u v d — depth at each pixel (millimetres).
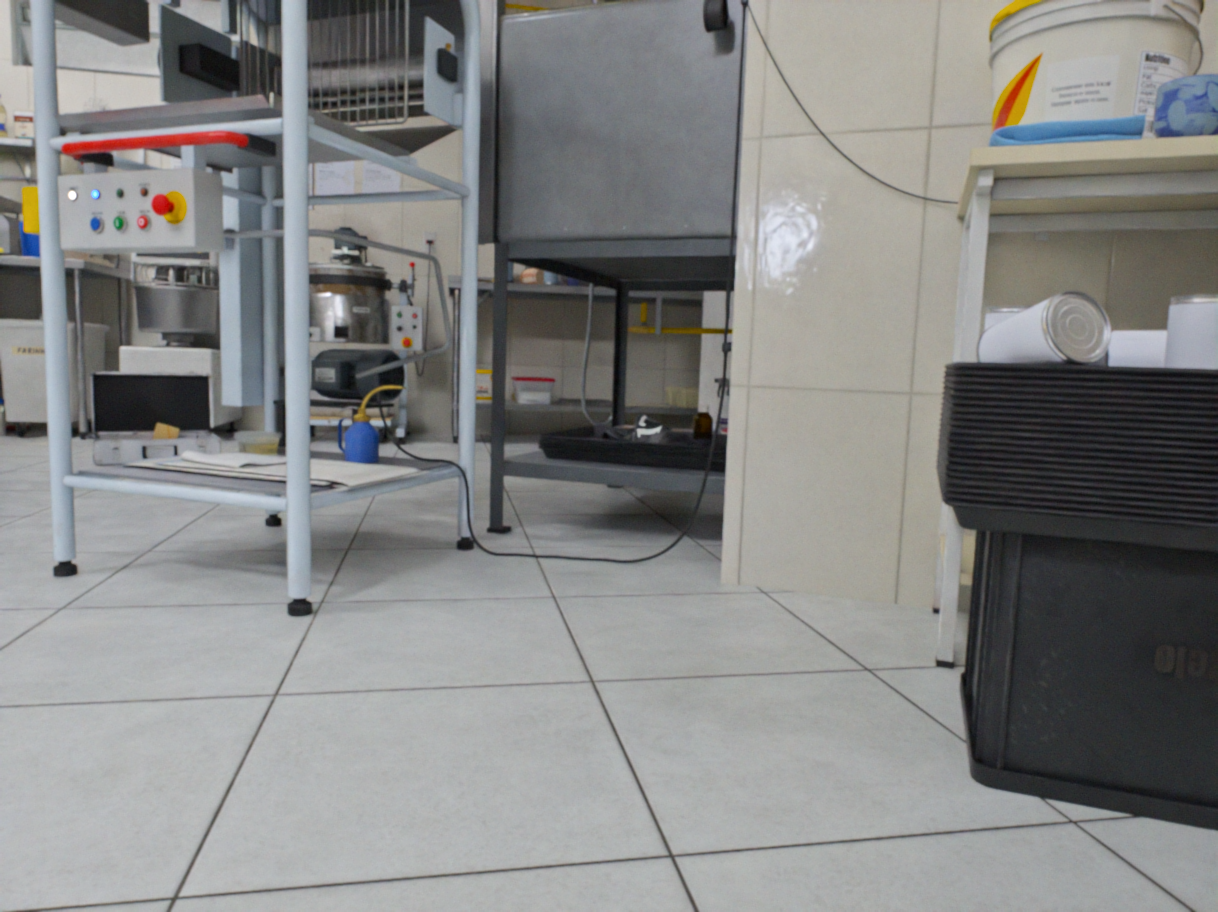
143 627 1433
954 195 1619
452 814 881
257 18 1964
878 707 1197
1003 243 1598
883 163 1658
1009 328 924
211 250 1563
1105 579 923
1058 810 930
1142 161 1146
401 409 4650
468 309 2010
